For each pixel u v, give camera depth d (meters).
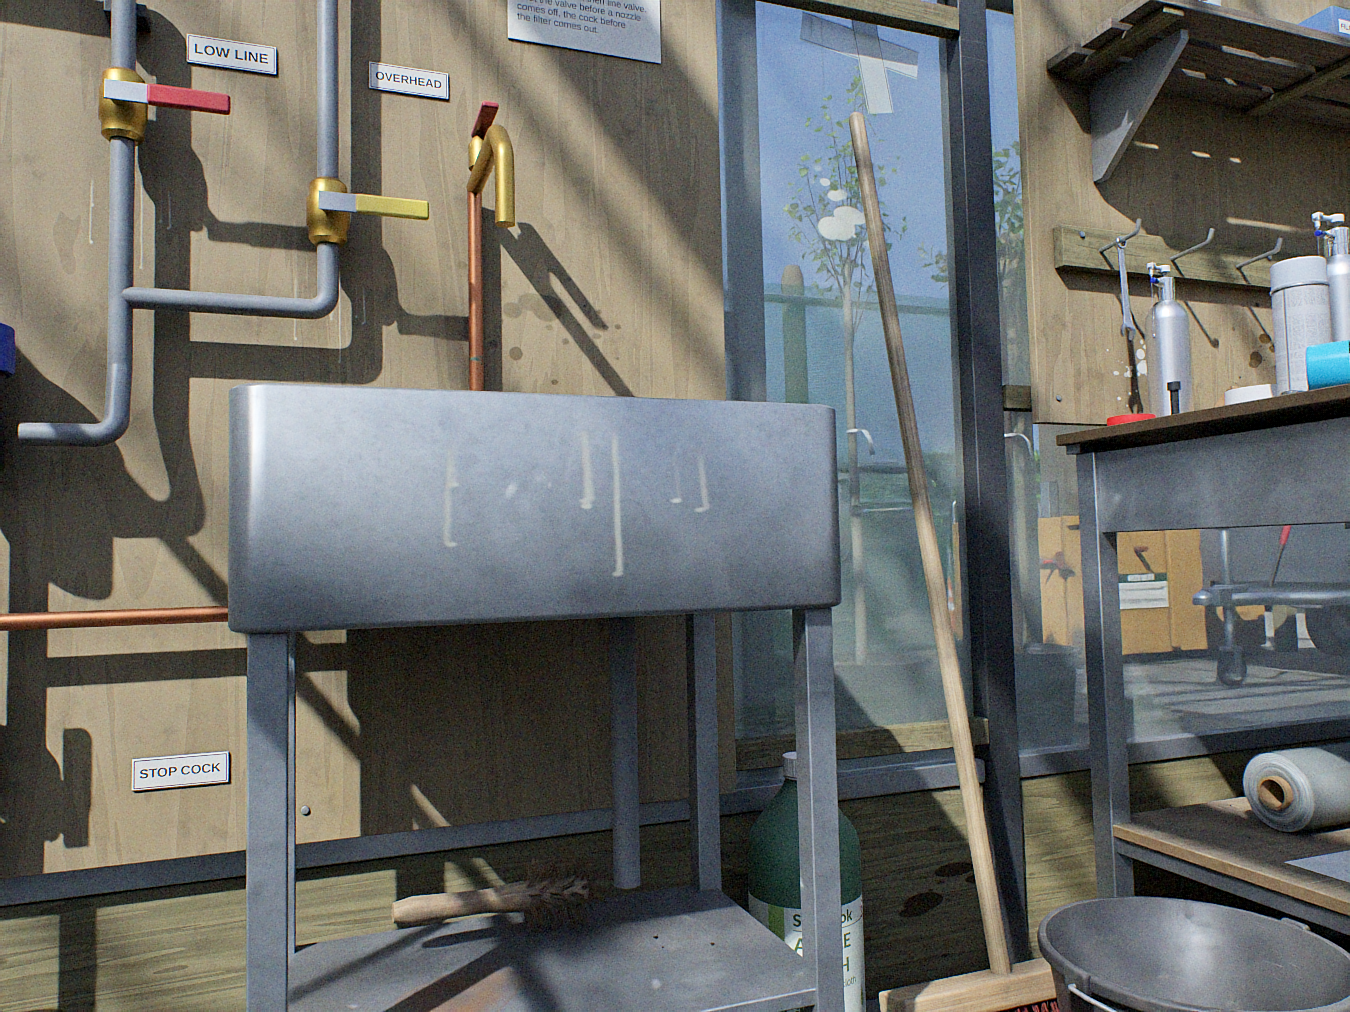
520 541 0.827
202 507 1.130
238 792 1.124
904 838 1.477
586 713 1.276
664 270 1.356
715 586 0.888
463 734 1.219
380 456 0.791
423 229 1.242
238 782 1.125
